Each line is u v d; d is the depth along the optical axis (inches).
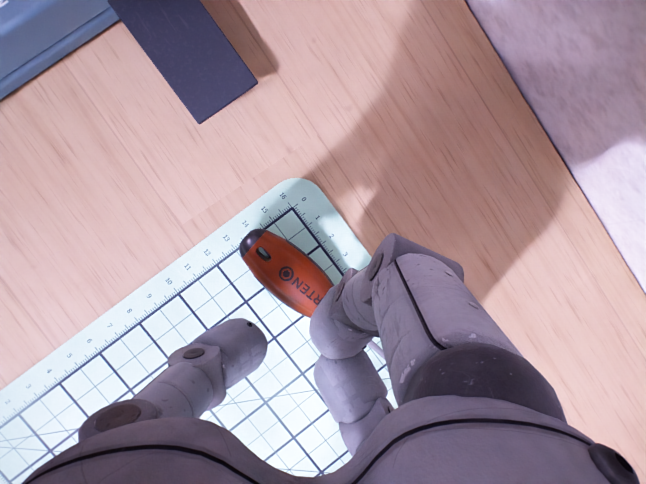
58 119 9.32
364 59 9.91
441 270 4.17
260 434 9.83
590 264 10.60
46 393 9.35
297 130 9.81
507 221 10.36
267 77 9.71
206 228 9.69
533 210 10.42
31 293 9.38
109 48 9.37
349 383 7.00
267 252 9.71
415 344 3.06
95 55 9.35
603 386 10.73
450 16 10.07
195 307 9.60
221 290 9.64
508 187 10.34
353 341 6.68
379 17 9.91
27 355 9.41
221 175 9.68
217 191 9.69
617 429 10.81
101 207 9.46
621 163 9.05
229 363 7.03
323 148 9.88
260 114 9.72
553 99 9.66
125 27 9.39
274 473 2.29
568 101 9.30
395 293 3.94
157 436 2.09
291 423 9.89
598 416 10.75
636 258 10.44
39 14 7.65
